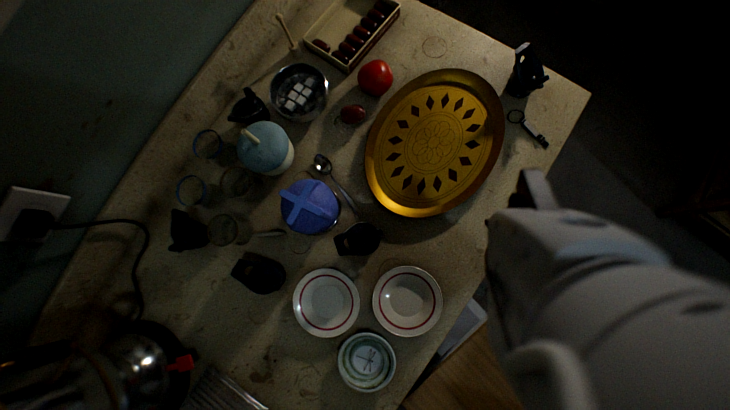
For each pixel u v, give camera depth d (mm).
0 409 235
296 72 557
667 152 1342
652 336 60
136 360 466
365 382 484
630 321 68
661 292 70
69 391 311
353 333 509
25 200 351
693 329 54
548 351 72
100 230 487
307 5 611
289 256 538
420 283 501
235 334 527
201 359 527
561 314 90
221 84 548
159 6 380
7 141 306
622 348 63
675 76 1389
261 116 540
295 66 540
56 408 287
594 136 1389
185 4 411
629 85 1407
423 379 541
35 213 358
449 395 523
